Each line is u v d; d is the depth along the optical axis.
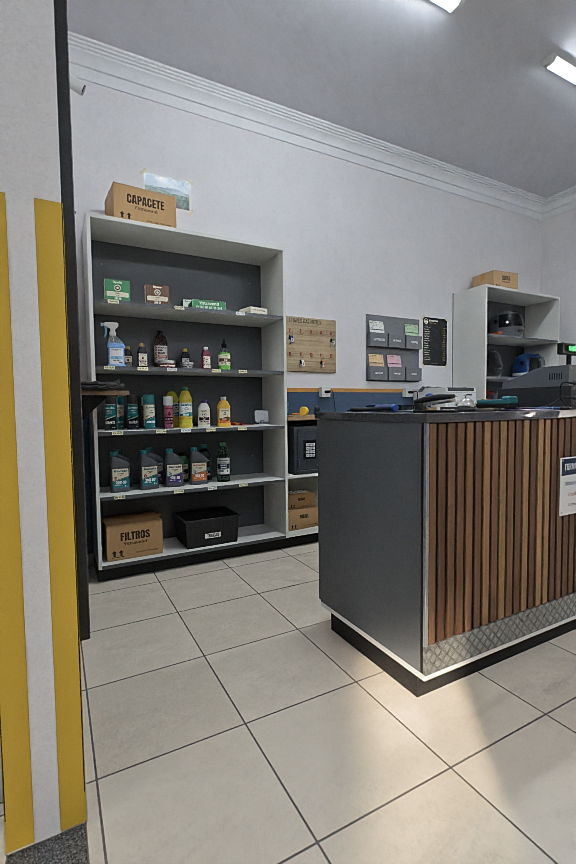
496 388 4.316
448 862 0.908
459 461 1.387
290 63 2.638
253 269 3.058
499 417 1.455
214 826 0.992
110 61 2.540
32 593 0.935
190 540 2.620
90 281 2.270
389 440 1.460
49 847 0.949
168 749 1.216
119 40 2.459
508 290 3.833
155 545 2.537
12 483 0.907
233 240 2.624
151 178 2.720
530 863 0.904
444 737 1.248
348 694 1.439
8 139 0.881
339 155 3.350
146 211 2.432
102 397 1.932
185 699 1.424
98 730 1.291
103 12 2.284
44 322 0.922
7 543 0.907
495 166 3.811
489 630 1.487
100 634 1.839
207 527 2.663
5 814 0.926
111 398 2.434
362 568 1.616
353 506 1.651
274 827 0.988
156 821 1.005
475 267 4.116
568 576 1.701
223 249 2.753
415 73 2.730
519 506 1.539
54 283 0.927
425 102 2.993
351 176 3.419
